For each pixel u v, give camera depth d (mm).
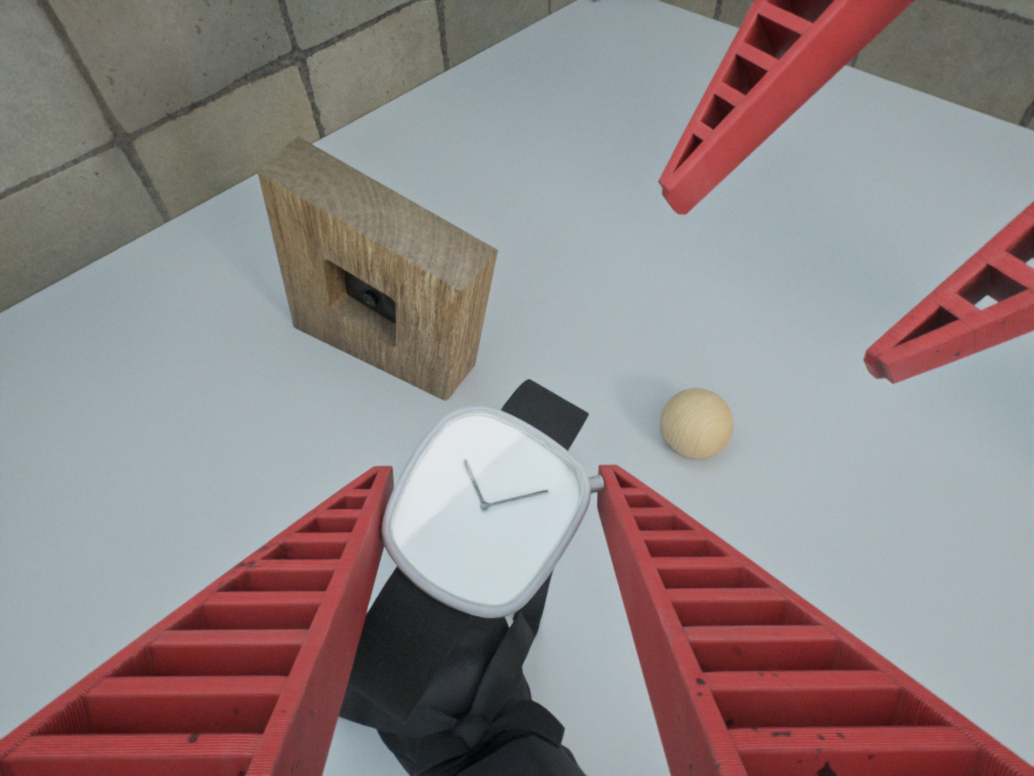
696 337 547
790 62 140
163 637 91
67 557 458
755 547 436
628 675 393
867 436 482
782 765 73
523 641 351
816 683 83
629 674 393
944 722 77
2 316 606
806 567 427
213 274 625
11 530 473
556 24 889
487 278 433
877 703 83
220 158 681
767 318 556
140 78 587
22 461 508
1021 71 671
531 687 392
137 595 439
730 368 526
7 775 72
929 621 403
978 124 704
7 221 573
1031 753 359
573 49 846
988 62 686
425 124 760
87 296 616
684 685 83
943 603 409
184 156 653
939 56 715
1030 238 109
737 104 145
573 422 152
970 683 381
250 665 91
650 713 380
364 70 746
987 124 703
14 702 402
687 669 85
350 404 525
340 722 386
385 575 438
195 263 636
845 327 545
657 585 104
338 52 711
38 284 620
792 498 456
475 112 770
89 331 589
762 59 144
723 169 153
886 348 114
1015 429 480
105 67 563
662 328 555
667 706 91
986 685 380
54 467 503
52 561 457
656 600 100
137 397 540
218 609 100
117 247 655
